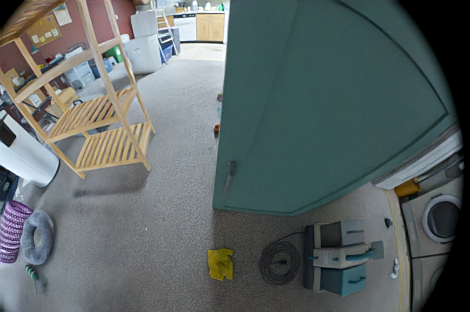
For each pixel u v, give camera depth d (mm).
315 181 296
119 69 1948
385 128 110
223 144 226
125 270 515
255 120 170
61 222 588
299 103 138
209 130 991
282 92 132
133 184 763
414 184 479
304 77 108
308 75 104
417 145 87
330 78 97
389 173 585
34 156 546
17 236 371
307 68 98
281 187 355
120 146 765
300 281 493
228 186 287
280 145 212
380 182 679
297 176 290
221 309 446
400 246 442
